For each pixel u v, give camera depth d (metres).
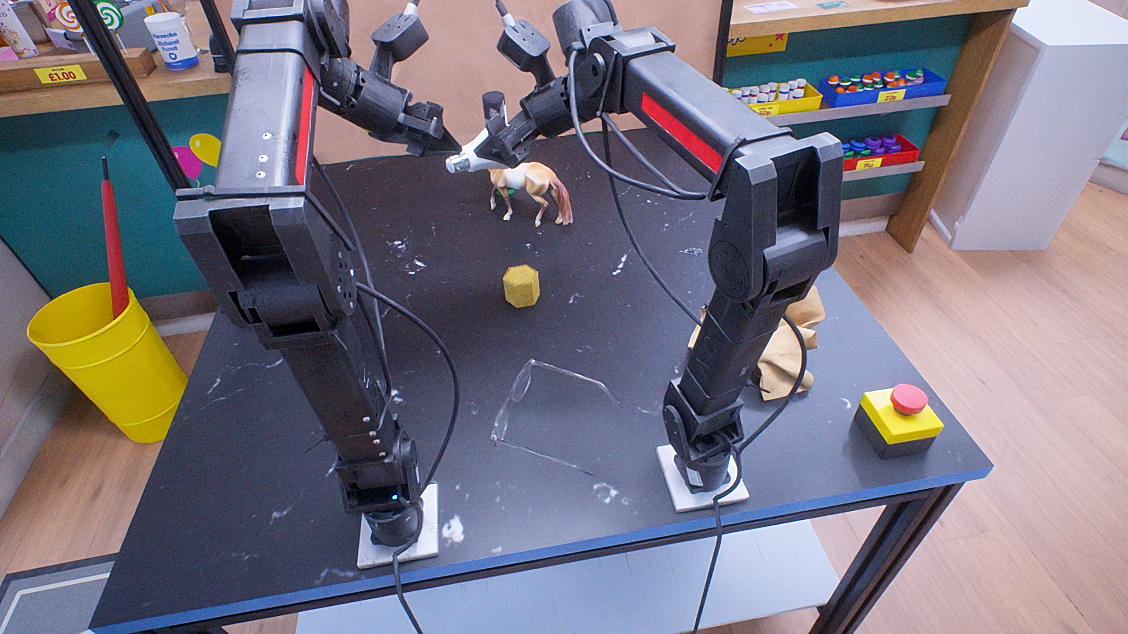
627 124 1.481
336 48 0.553
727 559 1.216
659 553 1.231
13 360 1.754
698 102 0.492
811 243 0.465
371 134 0.721
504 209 1.241
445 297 1.040
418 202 1.275
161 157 0.863
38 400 1.804
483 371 0.908
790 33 1.777
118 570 0.700
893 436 0.734
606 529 0.713
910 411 0.733
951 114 1.992
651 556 1.227
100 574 1.484
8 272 1.784
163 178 1.728
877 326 0.945
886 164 1.998
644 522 0.717
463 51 1.315
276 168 0.423
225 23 1.199
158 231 1.832
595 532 0.710
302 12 0.492
